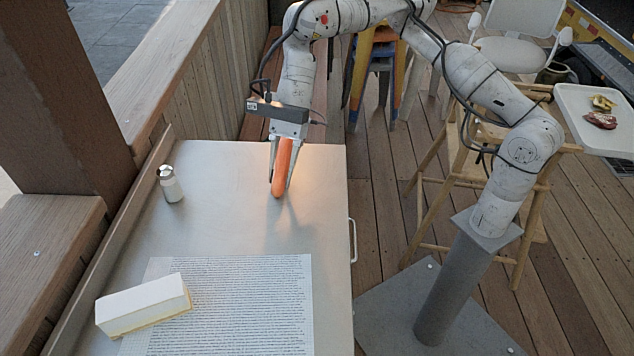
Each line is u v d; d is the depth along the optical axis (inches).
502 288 64.55
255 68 86.74
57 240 22.98
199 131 48.25
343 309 24.09
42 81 20.43
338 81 114.55
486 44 92.90
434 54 33.75
